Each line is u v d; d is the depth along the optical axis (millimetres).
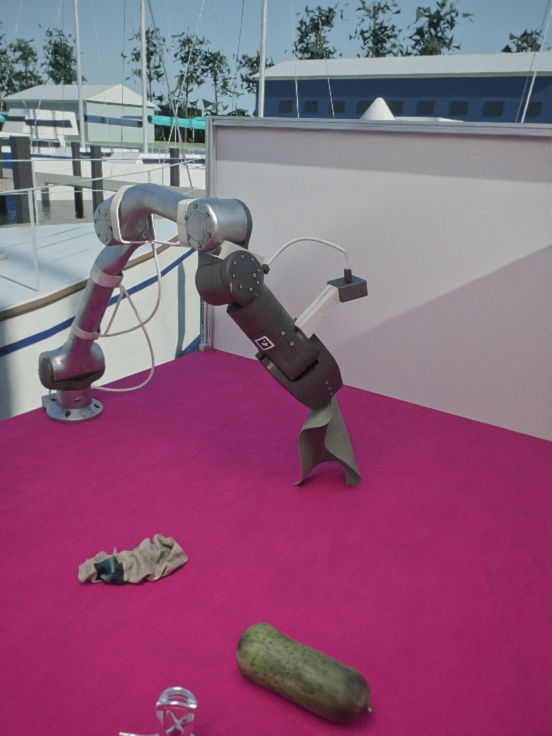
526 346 1191
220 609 736
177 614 725
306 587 779
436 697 632
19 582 764
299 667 600
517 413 1234
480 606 761
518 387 1220
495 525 928
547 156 1089
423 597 772
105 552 826
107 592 754
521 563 845
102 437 1138
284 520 915
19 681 627
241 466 1061
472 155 1159
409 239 1269
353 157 1293
